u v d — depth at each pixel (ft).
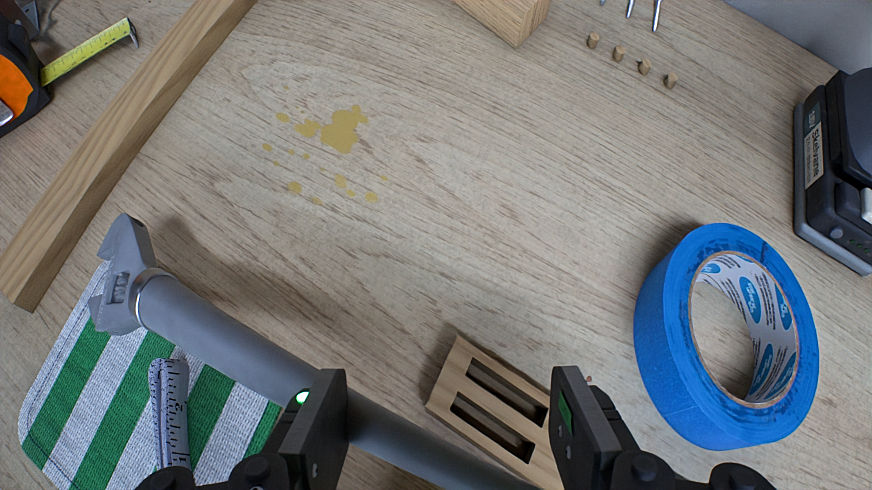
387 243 0.901
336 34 1.133
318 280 0.866
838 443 0.743
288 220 0.916
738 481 0.216
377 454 0.381
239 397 0.761
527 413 0.761
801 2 1.125
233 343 0.480
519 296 0.863
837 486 0.711
